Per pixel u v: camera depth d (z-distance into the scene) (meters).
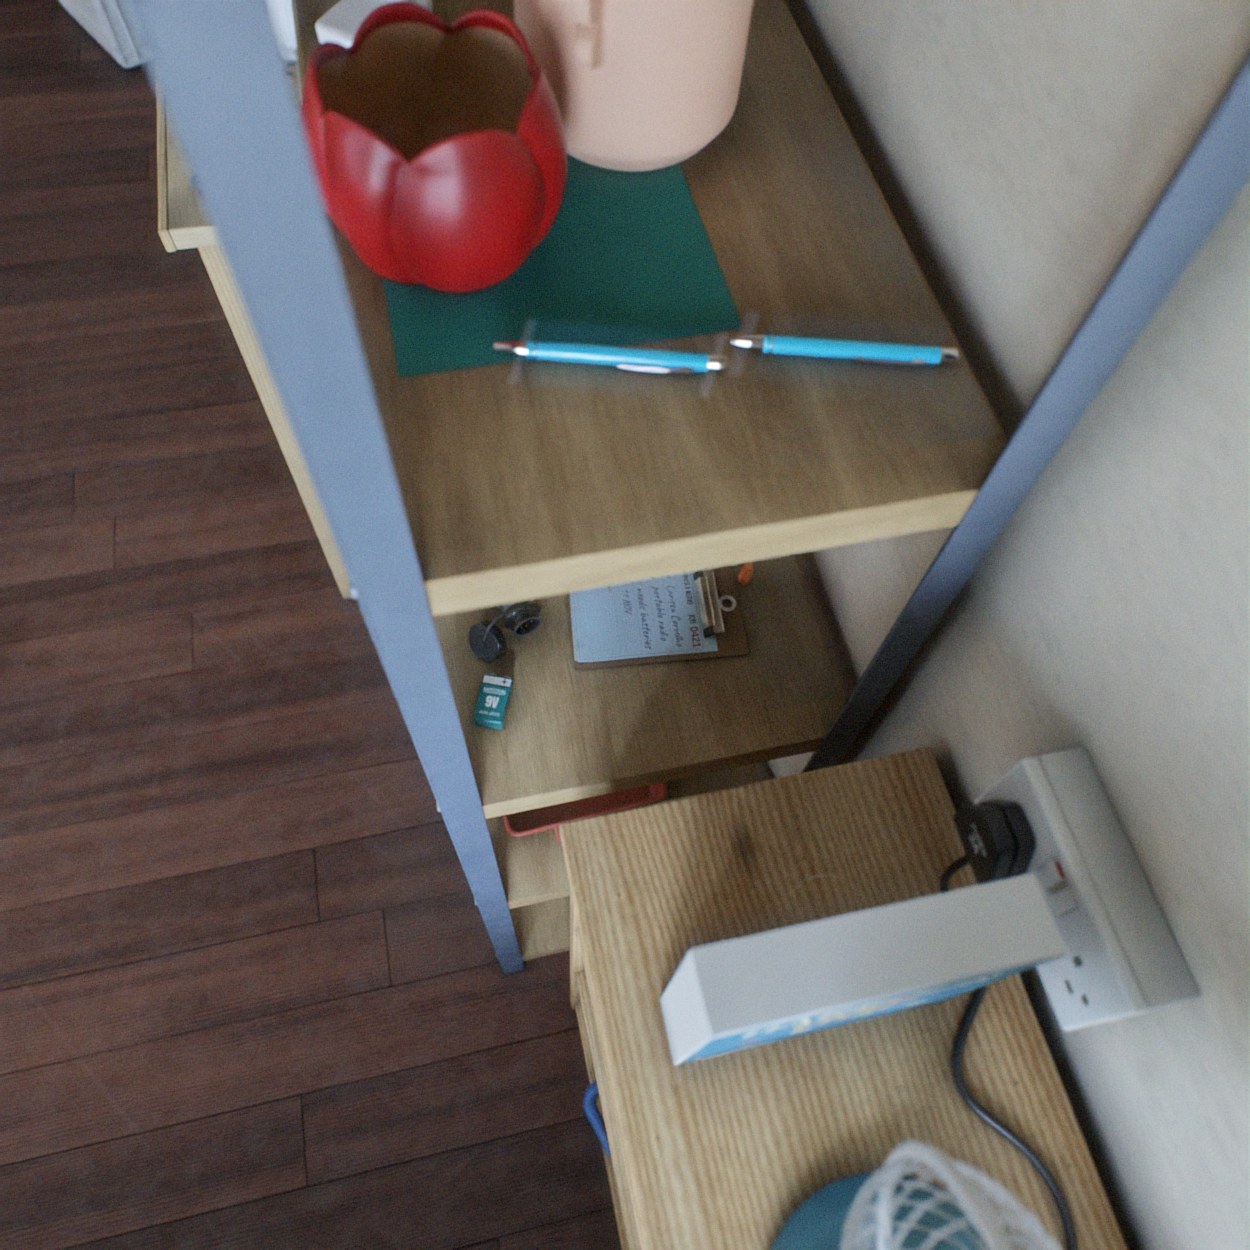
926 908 0.509
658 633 0.925
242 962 1.599
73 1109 1.488
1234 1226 0.530
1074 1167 0.627
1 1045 1.524
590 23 0.542
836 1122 0.632
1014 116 0.548
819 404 0.576
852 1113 0.635
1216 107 0.387
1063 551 0.575
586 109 0.609
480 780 0.852
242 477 2.046
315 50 0.525
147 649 1.851
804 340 0.585
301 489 1.601
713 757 0.873
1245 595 0.445
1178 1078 0.556
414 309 0.594
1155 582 0.502
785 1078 0.643
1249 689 0.453
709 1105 0.633
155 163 2.481
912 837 0.724
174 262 2.324
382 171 0.511
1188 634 0.485
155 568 1.934
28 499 1.994
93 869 1.656
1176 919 0.533
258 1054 1.537
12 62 2.638
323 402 0.372
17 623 1.863
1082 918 0.549
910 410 0.577
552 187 0.566
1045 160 0.529
